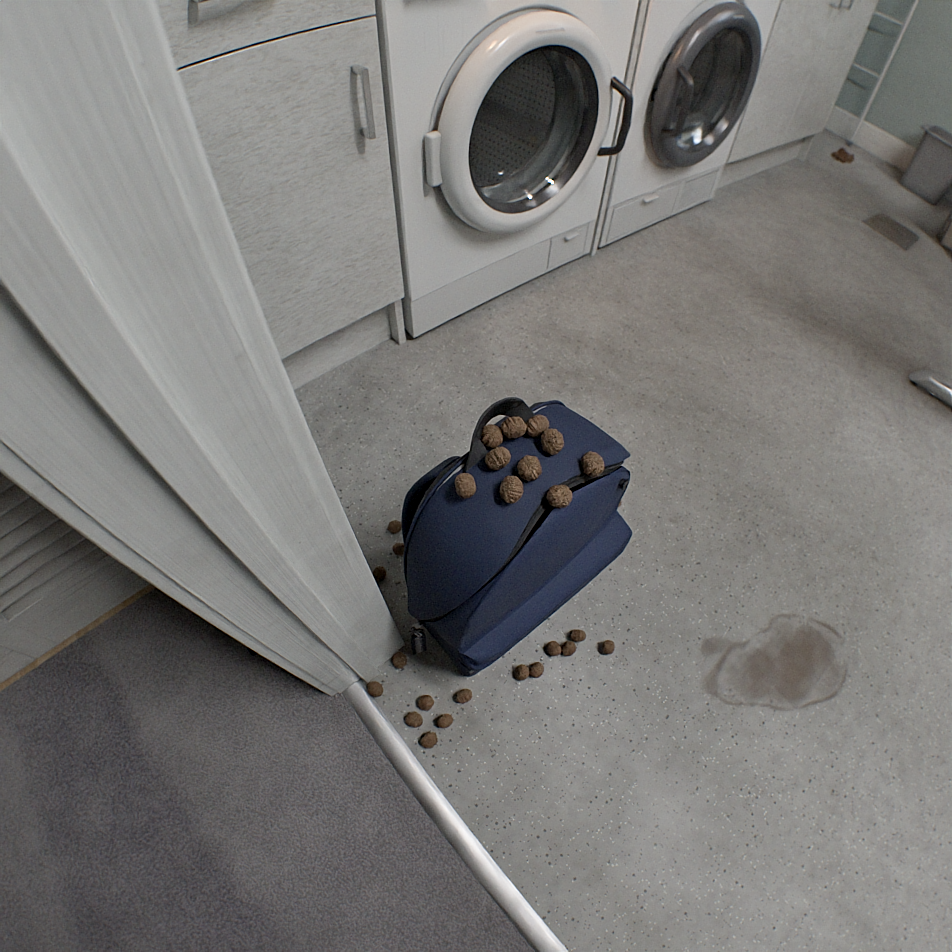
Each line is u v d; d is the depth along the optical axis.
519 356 1.195
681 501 0.999
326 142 0.718
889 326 1.306
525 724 0.790
